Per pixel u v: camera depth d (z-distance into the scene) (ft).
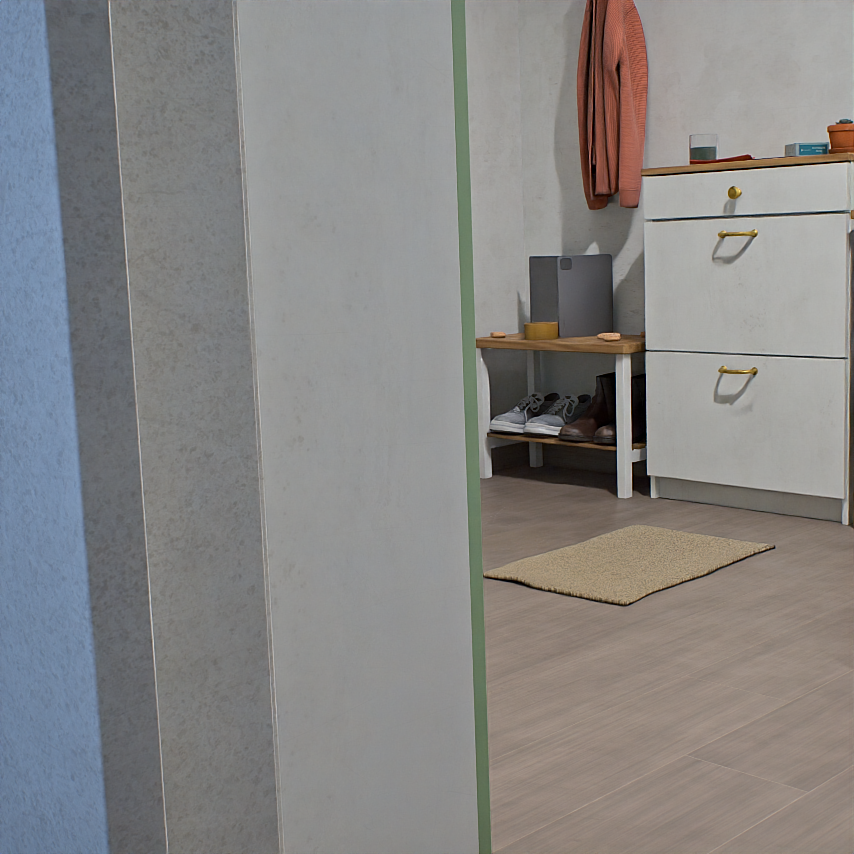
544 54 13.976
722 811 5.783
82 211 2.068
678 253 11.980
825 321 11.024
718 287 11.724
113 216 2.107
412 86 3.531
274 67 3.211
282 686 3.381
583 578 9.695
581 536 11.128
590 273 13.407
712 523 11.434
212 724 2.598
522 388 14.684
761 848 5.425
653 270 12.200
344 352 3.438
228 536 2.589
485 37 13.842
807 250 11.059
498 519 11.918
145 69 2.379
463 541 3.809
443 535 3.749
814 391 11.180
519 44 14.203
